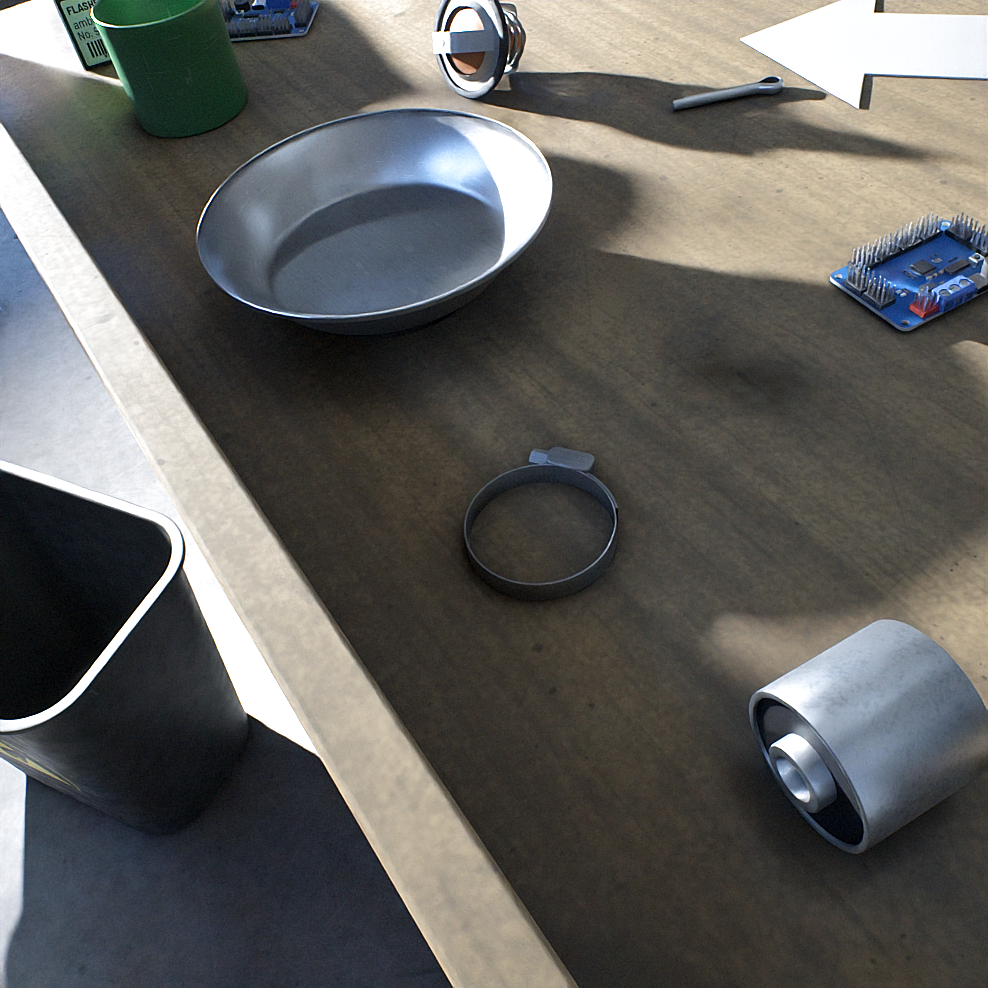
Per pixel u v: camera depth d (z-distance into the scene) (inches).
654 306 15.71
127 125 21.80
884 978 9.11
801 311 15.22
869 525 12.45
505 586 12.24
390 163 17.80
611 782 10.64
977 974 9.04
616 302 15.88
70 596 49.68
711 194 17.52
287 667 8.36
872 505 12.65
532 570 12.60
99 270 12.63
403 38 23.03
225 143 20.76
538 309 15.99
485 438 14.23
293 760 48.52
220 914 44.00
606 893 9.89
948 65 19.35
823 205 16.93
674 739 10.88
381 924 42.91
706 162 18.20
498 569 12.67
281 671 8.34
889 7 21.28
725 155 18.28
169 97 20.39
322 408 15.05
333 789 47.27
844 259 15.92
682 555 12.48
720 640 11.62
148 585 44.60
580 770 10.77
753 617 11.77
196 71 20.20
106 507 40.73
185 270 17.88
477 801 10.68
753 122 18.91
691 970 9.34
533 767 10.86
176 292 17.47
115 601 47.85
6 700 49.05
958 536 12.19
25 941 44.23
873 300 14.87
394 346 15.81
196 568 57.23
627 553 12.60
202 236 15.80
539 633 11.97
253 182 16.99
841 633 11.50
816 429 13.61
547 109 20.13
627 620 11.95
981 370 13.97
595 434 14.03
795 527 12.56
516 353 15.36
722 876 9.87
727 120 19.06
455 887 6.99
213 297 17.24
